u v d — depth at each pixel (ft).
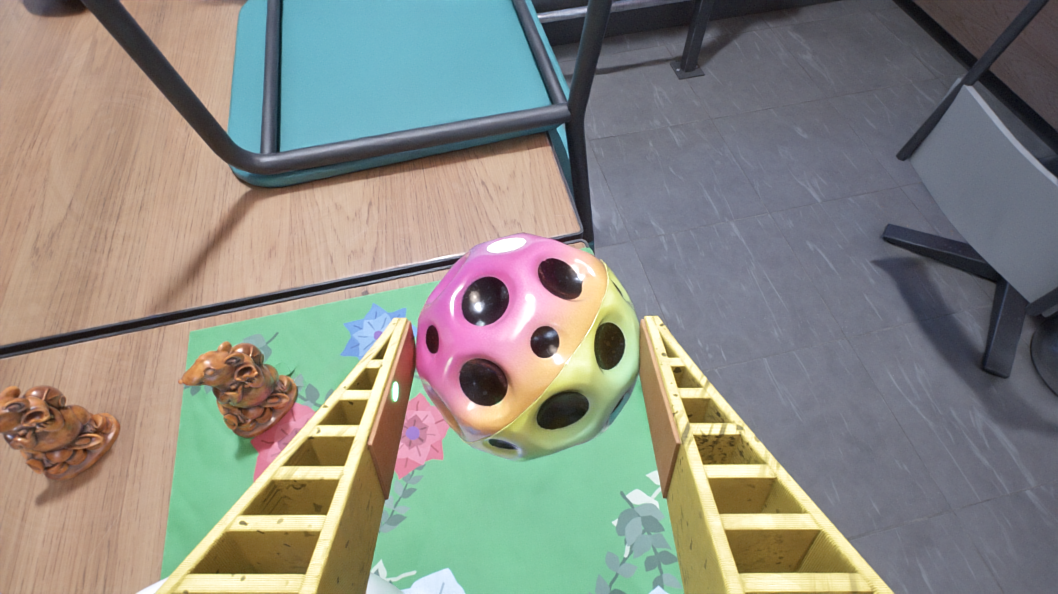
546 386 0.448
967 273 4.498
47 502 1.315
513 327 0.448
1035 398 3.914
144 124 2.044
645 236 4.773
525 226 1.742
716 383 4.028
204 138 1.608
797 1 6.519
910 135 5.377
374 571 1.218
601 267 0.510
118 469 1.354
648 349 0.481
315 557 0.314
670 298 4.428
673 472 0.409
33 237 1.761
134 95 2.137
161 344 1.541
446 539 1.251
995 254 3.017
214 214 1.797
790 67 5.982
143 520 1.289
